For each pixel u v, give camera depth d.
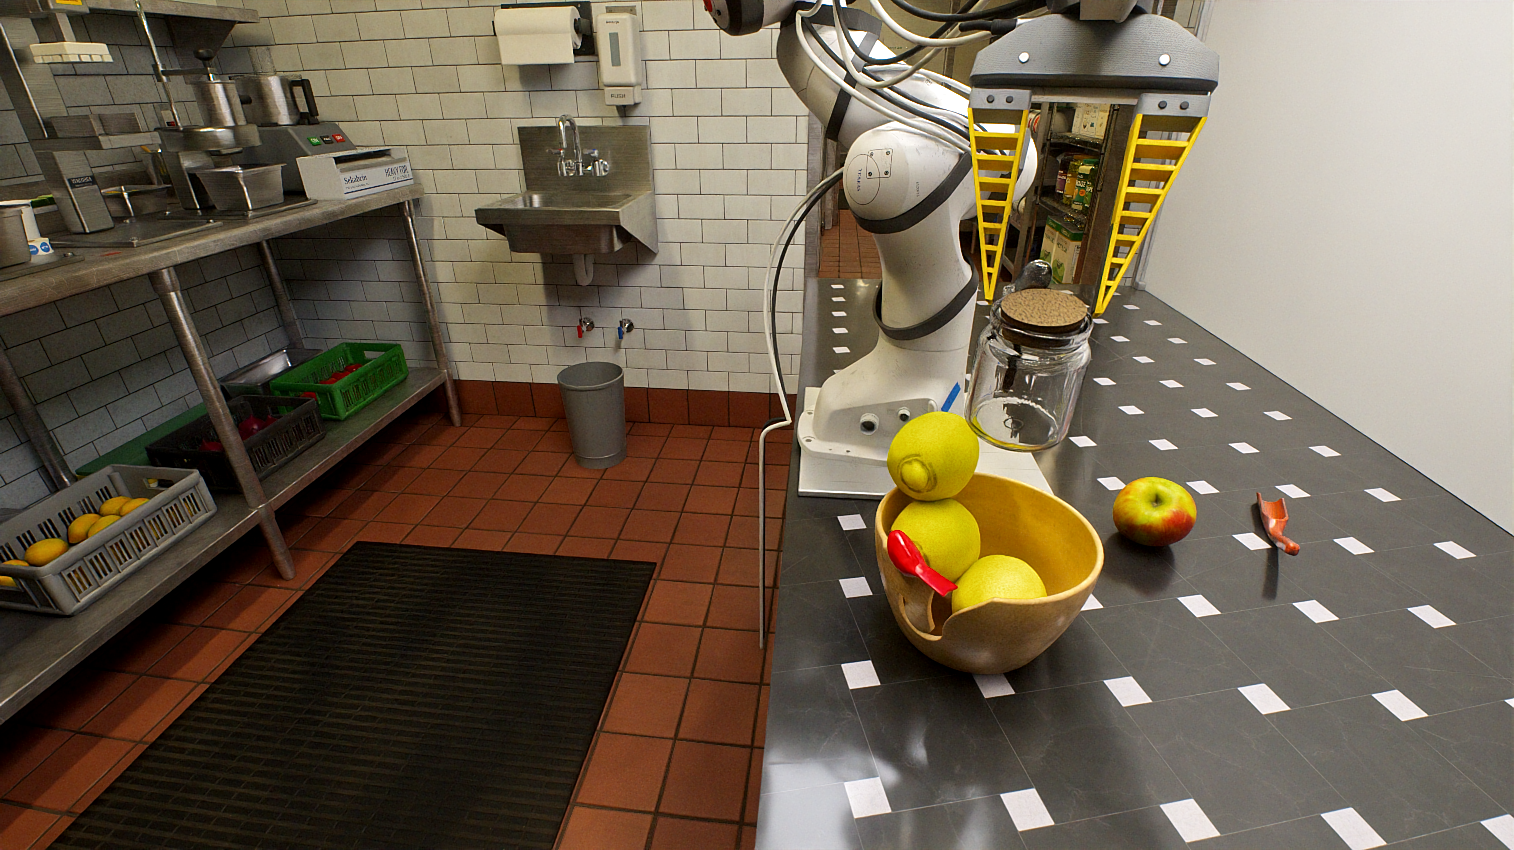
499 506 2.064
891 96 0.650
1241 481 0.785
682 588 1.723
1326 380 0.961
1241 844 0.405
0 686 1.130
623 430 2.271
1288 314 1.047
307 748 1.288
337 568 1.782
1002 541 0.613
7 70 1.258
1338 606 0.593
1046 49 0.386
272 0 2.006
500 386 2.571
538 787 1.219
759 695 1.420
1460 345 0.751
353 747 1.291
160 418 2.011
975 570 0.526
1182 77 0.363
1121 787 0.442
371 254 2.372
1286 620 0.579
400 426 2.558
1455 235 0.760
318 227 2.347
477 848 1.117
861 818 0.427
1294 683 0.517
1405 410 0.824
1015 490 0.596
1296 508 0.733
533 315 2.410
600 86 2.018
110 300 1.842
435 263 2.360
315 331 2.554
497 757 1.274
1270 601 0.601
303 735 1.314
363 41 2.035
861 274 4.565
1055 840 0.411
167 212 1.629
